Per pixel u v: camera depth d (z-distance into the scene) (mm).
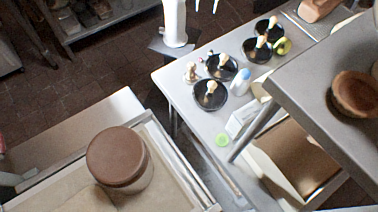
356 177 294
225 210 1275
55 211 553
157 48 1151
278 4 2250
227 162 740
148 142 667
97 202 565
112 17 1940
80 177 613
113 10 1980
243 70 779
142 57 2059
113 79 1940
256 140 743
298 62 355
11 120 1732
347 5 1646
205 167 1384
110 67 1998
